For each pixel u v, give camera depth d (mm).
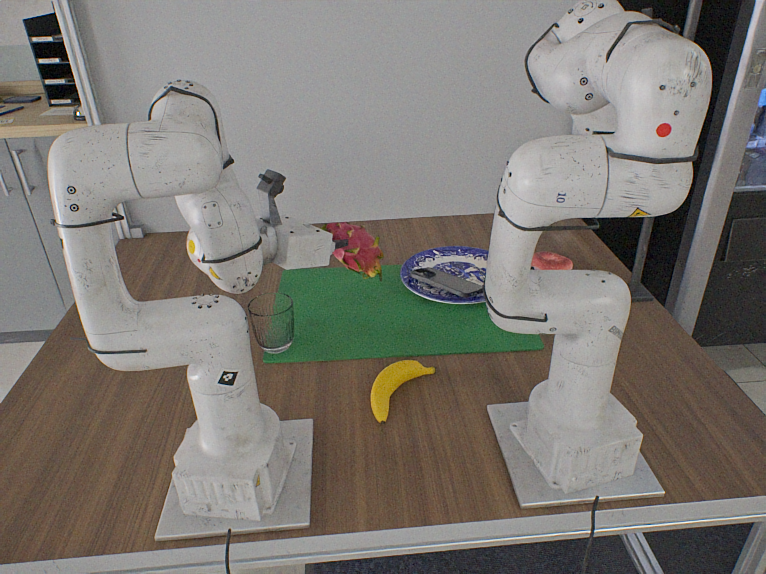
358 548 776
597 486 776
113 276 641
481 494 781
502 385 974
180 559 732
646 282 2092
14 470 839
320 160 1488
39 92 2321
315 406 941
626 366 1009
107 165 581
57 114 2004
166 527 738
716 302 1899
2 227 2063
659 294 2005
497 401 940
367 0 1314
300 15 1317
